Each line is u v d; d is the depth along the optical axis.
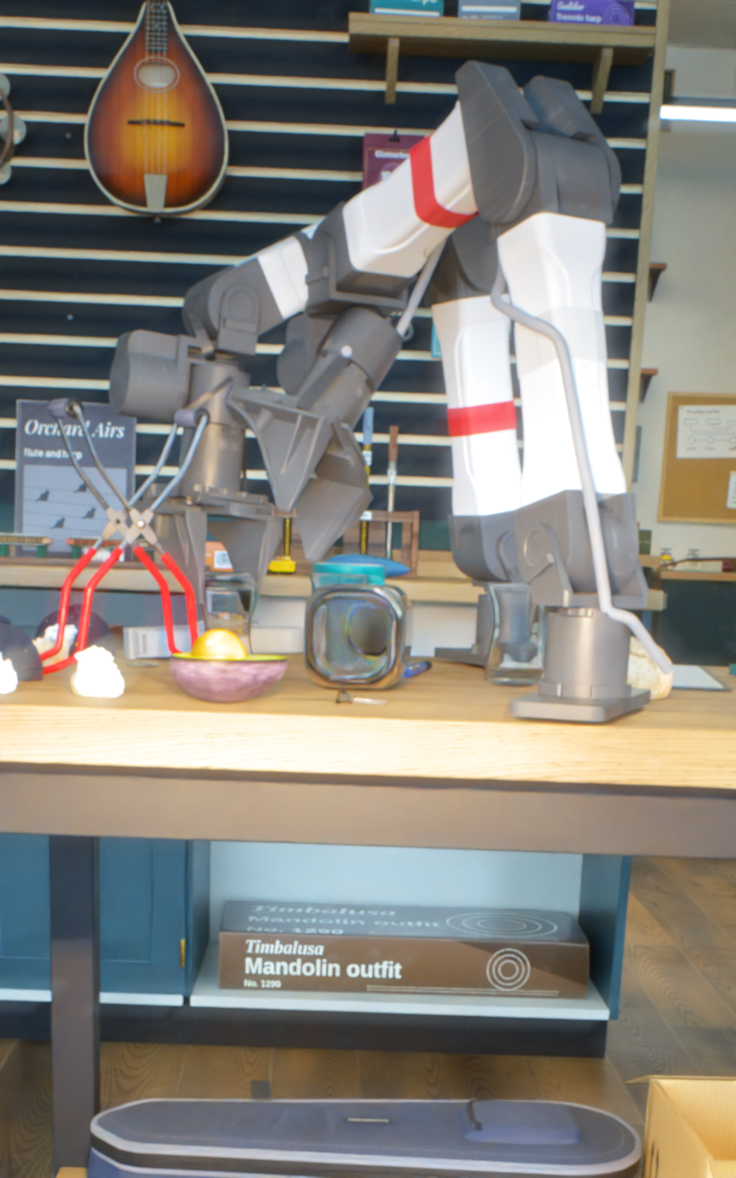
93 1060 1.968
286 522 3.215
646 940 4.276
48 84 3.148
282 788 1.272
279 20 3.123
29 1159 2.617
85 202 3.206
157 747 1.213
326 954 3.204
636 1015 3.575
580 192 1.239
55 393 3.301
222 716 1.207
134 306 3.258
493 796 1.276
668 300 7.226
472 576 1.739
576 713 1.198
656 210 7.126
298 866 3.567
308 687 1.442
